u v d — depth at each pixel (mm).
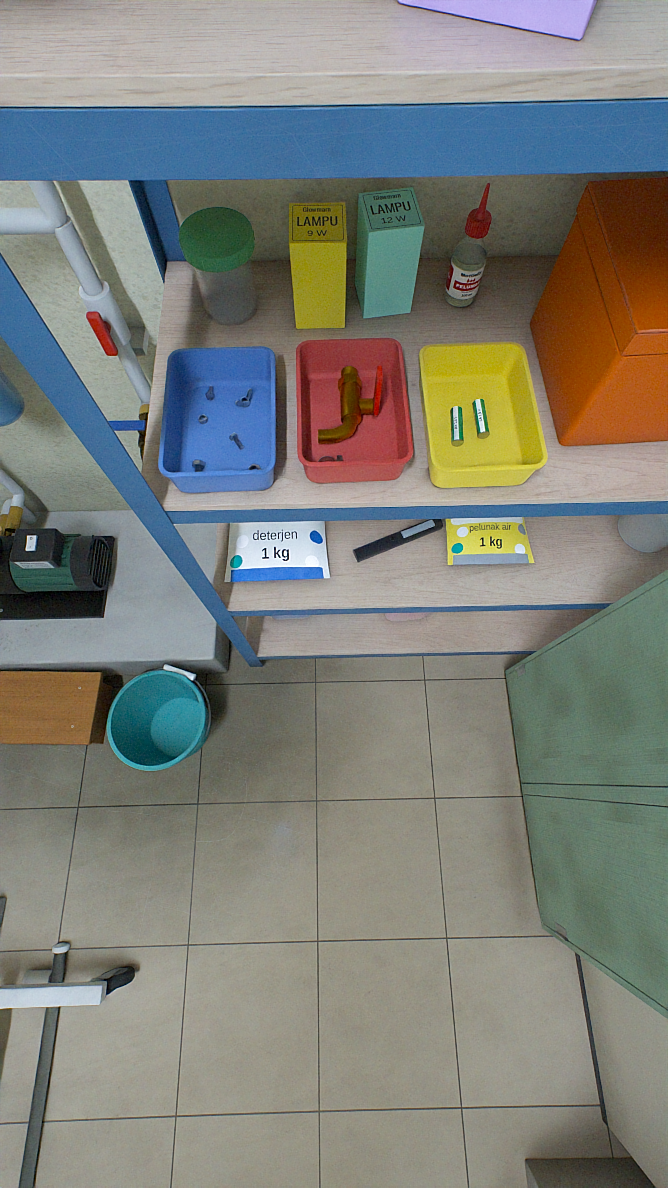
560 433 607
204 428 621
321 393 640
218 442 614
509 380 635
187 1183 1049
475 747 1338
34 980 1138
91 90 237
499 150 261
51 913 1210
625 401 543
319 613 977
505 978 1166
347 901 1218
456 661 1417
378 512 610
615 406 549
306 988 1159
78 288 769
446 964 1175
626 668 782
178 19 247
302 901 1218
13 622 1269
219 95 239
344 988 1159
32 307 337
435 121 249
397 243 596
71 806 1290
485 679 1400
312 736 1348
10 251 715
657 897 722
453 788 1304
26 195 648
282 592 956
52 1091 1099
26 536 1129
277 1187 1047
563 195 661
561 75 235
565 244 575
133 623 1268
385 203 594
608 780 841
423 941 1190
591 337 531
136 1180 1051
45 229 616
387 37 242
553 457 610
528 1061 1115
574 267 558
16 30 243
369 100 242
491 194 658
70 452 1144
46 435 1087
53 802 1293
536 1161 1053
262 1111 1087
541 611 1342
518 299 698
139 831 1270
